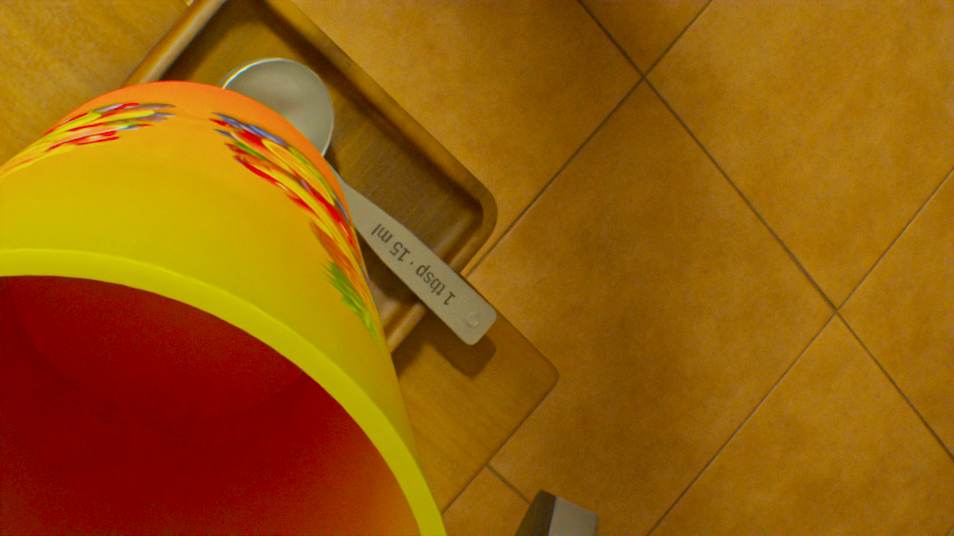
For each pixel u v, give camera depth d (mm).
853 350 1776
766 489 1777
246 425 267
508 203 1525
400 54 1432
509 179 1518
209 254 149
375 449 208
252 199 183
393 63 1431
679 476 1715
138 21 444
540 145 1522
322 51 455
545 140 1523
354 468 218
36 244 138
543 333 1585
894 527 1890
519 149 1513
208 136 209
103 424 264
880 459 1845
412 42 1434
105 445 258
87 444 256
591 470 1660
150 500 246
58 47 436
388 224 473
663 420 1683
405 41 1430
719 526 1762
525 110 1504
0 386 245
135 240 144
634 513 1702
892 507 1878
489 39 1466
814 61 1637
